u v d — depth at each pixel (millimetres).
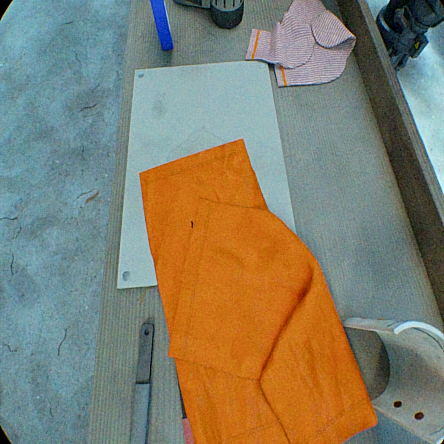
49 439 904
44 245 1148
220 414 275
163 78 435
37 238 1159
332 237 346
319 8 502
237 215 344
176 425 275
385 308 315
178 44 476
